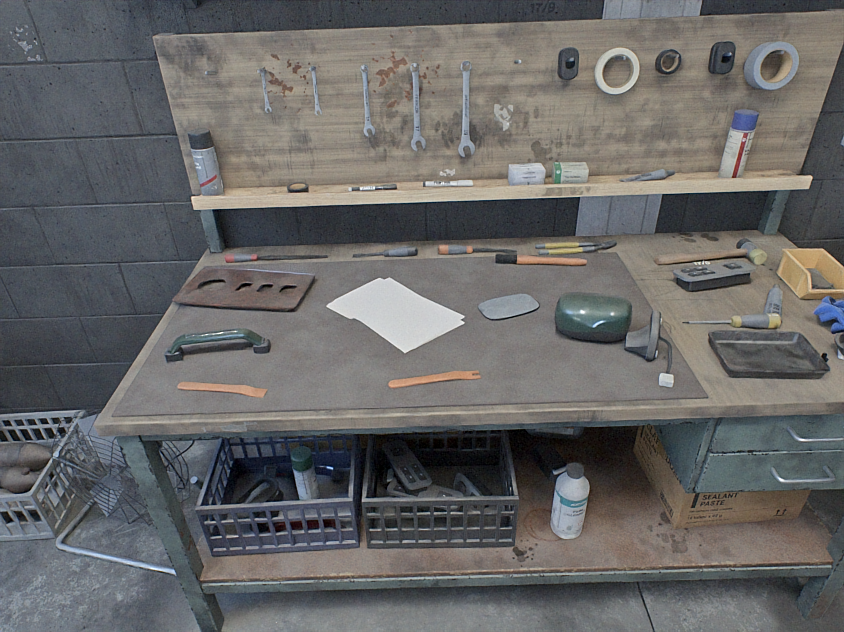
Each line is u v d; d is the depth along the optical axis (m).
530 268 1.676
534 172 1.603
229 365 1.339
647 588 1.756
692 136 1.632
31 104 1.622
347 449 1.916
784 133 1.631
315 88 1.518
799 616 1.672
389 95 1.563
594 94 1.568
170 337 1.441
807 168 1.748
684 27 1.481
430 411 1.198
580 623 1.674
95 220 1.813
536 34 1.486
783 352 1.318
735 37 1.495
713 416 1.204
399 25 1.525
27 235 1.839
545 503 1.712
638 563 1.543
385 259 1.762
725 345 1.347
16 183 1.746
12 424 2.188
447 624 1.684
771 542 1.582
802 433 1.264
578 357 1.323
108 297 1.966
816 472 1.332
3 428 2.196
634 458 1.846
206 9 1.499
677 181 1.583
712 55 1.495
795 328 1.401
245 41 1.487
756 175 1.653
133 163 1.717
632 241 1.811
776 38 1.497
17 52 1.550
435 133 1.620
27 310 1.990
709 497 1.559
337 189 1.663
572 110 1.590
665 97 1.574
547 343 1.371
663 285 1.586
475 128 1.613
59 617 1.738
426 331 1.420
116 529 1.992
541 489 1.755
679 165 1.677
